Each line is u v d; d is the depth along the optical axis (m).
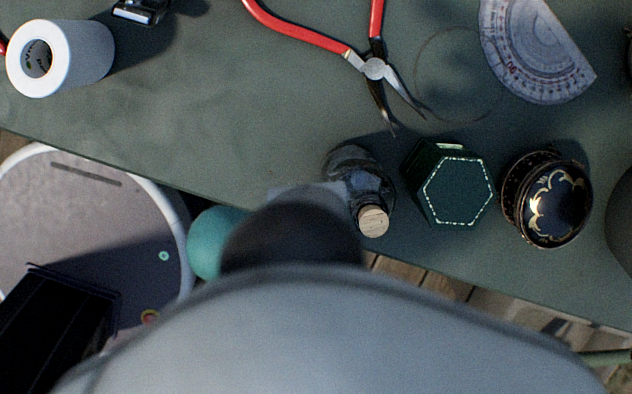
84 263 0.884
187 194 0.962
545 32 0.296
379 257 1.192
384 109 0.307
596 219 0.357
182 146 0.313
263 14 0.277
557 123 0.323
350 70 0.301
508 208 0.322
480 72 0.306
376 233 0.236
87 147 0.307
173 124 0.307
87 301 0.863
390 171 0.330
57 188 0.820
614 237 0.340
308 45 0.293
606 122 0.325
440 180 0.279
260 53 0.293
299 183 0.329
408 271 1.214
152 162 0.315
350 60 0.293
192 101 0.302
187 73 0.294
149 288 0.914
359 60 0.293
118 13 0.234
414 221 0.346
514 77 0.309
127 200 0.841
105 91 0.294
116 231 0.863
